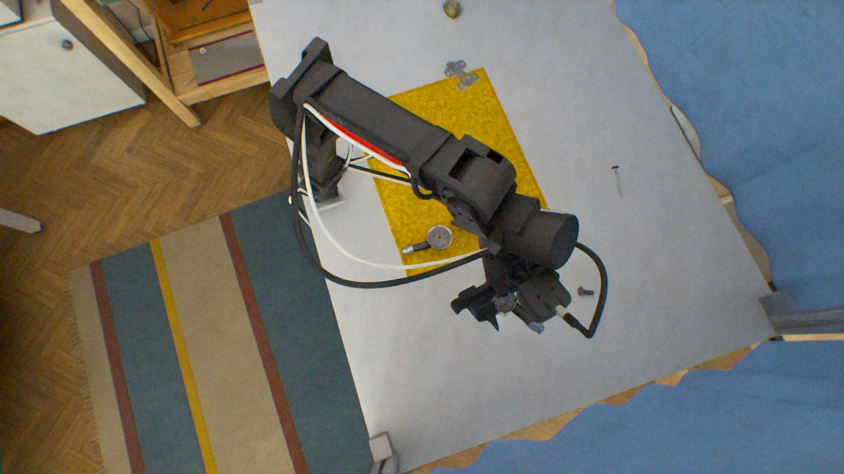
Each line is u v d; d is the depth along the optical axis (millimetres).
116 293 1756
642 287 833
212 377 1664
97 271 1782
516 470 582
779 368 693
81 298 1752
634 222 869
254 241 1811
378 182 893
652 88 953
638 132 923
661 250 852
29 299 1759
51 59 1579
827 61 636
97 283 1768
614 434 617
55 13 1460
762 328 810
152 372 1670
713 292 829
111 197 1878
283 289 1755
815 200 707
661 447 515
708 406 594
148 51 2084
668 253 850
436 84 955
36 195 1884
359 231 868
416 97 947
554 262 416
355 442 1596
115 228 1839
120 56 1491
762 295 826
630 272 841
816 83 651
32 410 1643
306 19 1011
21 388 1665
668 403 673
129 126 1973
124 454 1592
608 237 860
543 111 939
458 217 430
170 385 1657
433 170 405
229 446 1597
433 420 771
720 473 413
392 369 795
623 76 962
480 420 770
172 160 1924
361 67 974
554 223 403
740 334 807
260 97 2009
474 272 843
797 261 781
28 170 1917
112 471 1577
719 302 823
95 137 1959
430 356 801
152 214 1855
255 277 1769
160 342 1701
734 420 530
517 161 903
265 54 986
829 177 674
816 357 656
